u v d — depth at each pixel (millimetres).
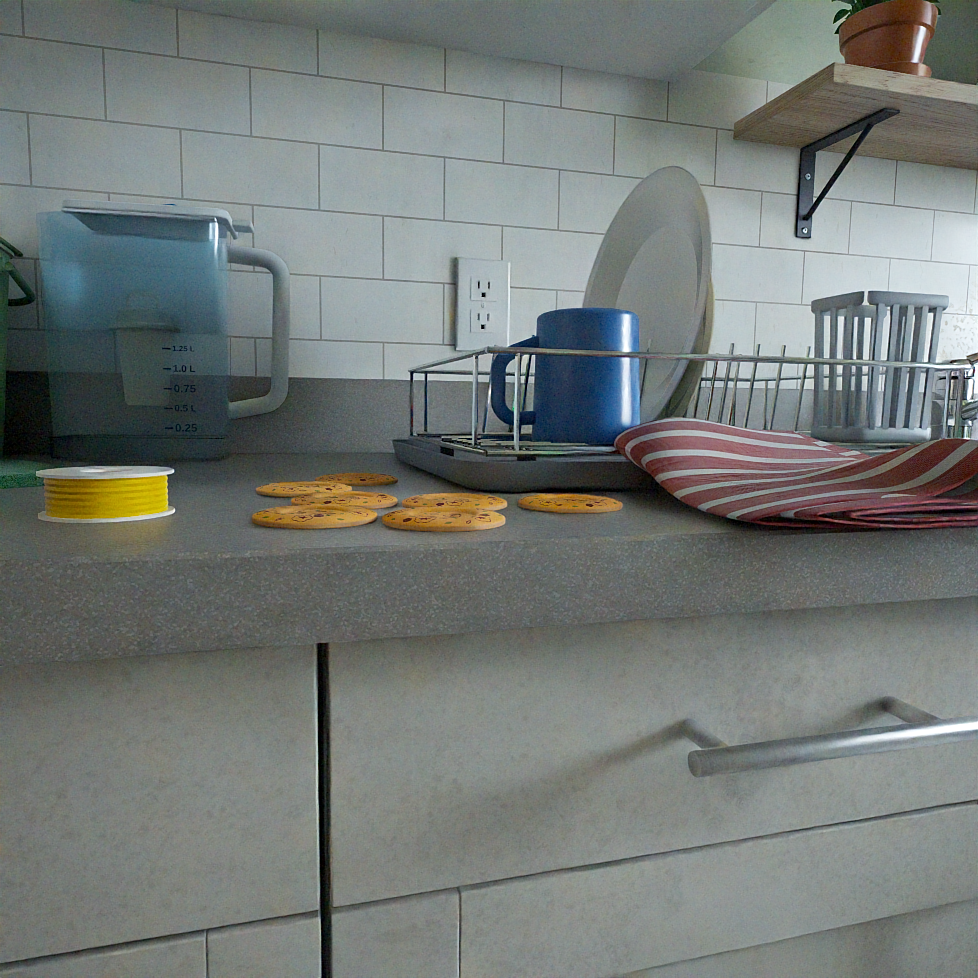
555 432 541
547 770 372
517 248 953
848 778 425
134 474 358
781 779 412
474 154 925
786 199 1051
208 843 329
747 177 1031
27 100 790
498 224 942
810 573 360
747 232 1040
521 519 380
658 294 713
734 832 407
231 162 850
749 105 1020
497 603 317
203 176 844
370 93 884
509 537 326
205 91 835
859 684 420
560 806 376
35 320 814
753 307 1055
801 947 439
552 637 365
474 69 914
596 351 511
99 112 809
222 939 336
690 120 999
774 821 414
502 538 323
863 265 1098
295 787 337
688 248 668
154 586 279
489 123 926
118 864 320
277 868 339
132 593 277
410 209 911
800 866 422
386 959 359
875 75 851
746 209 1036
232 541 308
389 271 912
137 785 319
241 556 287
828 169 1065
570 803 377
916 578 378
